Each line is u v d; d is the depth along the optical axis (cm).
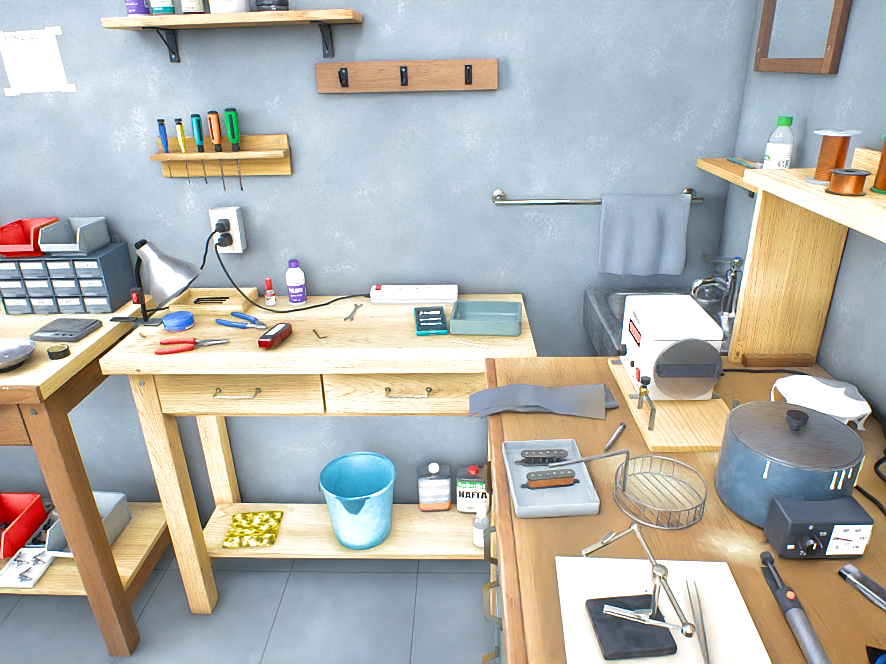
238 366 136.6
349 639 166.8
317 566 191.7
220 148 151.8
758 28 139.4
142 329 152.5
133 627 164.1
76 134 155.8
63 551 173.1
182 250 167.9
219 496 192.2
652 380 101.8
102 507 185.0
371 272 169.0
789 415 76.2
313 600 179.4
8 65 149.2
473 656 161.3
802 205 87.1
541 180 157.6
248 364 136.3
